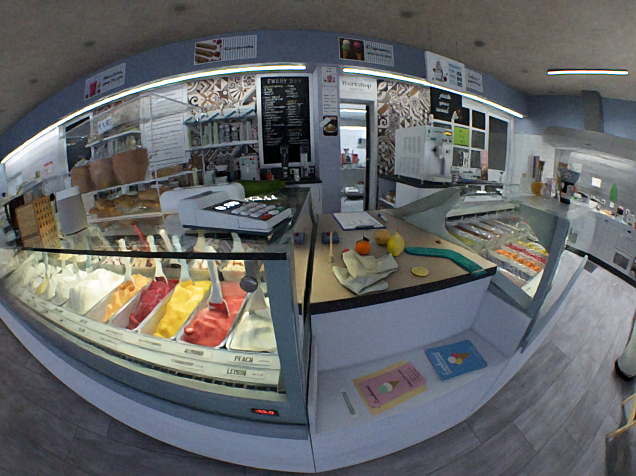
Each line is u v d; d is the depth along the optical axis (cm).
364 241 83.5
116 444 59.9
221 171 333.9
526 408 75.6
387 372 67.4
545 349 110.8
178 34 192.6
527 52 167.4
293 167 352.6
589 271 188.9
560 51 115.4
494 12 119.8
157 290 80.2
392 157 378.5
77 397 74.9
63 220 34.4
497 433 69.9
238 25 209.6
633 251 114.4
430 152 267.2
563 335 114.7
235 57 240.1
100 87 199.0
